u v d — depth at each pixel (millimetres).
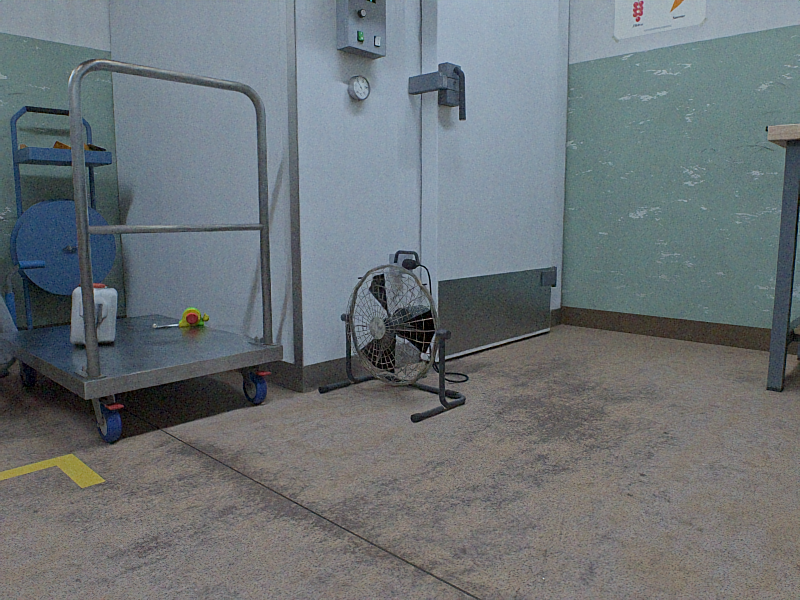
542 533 1069
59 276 2472
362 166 2036
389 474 1323
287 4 1787
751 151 2479
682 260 2724
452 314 2339
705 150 2604
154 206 2547
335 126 1933
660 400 1848
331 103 1911
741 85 2476
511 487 1256
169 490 1238
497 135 2450
